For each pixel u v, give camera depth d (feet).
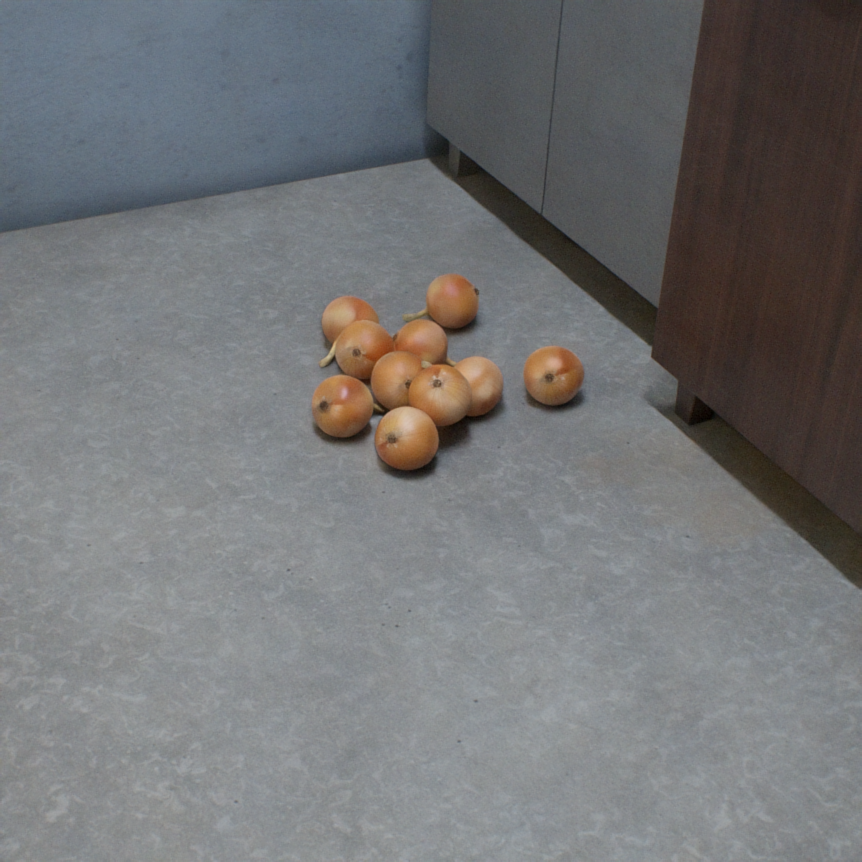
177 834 4.699
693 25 6.220
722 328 6.070
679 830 4.798
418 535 5.947
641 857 4.704
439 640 5.463
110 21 7.489
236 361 6.914
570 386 6.605
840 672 5.418
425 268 7.700
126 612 5.513
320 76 8.172
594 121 7.017
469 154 8.140
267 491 6.135
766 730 5.169
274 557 5.800
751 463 6.438
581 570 5.816
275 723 5.098
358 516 6.028
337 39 8.103
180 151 8.028
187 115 7.939
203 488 6.133
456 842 4.721
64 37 7.426
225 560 5.773
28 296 7.305
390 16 8.175
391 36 8.241
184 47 7.735
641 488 6.260
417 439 6.146
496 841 4.731
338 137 8.420
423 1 8.218
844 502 5.656
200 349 6.984
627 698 5.265
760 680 5.367
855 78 5.100
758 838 4.785
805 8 5.233
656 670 5.385
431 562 5.816
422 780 4.921
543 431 6.565
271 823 4.750
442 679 5.302
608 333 7.257
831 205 5.346
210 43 7.787
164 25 7.626
